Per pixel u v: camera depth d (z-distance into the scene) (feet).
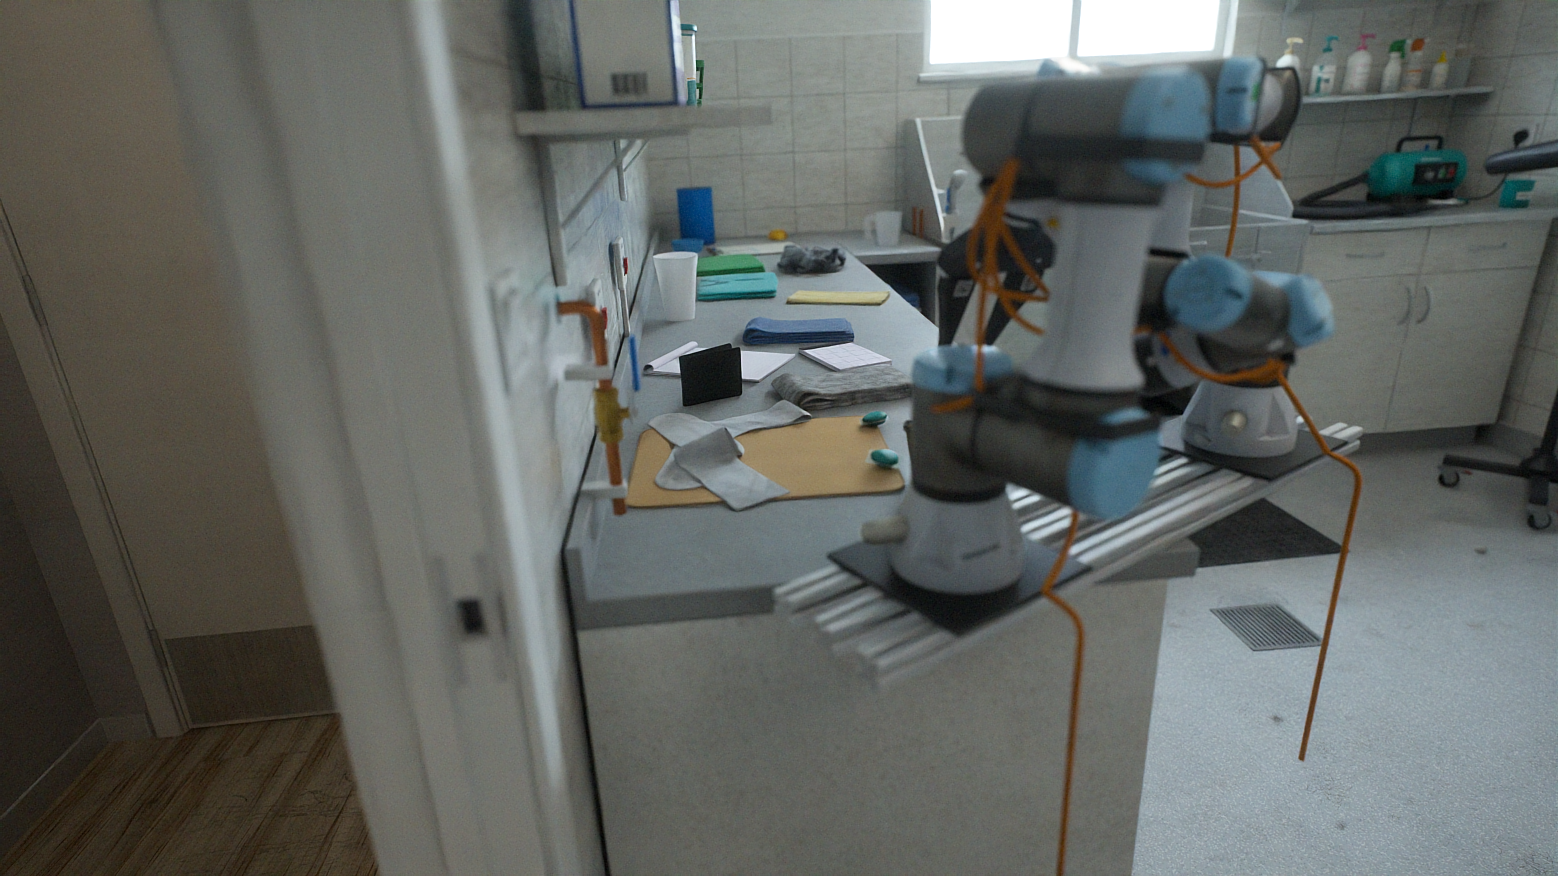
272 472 6.299
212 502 6.332
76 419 6.029
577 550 2.793
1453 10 11.109
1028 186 2.281
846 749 3.183
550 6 3.573
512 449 2.158
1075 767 3.322
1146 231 2.055
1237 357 2.640
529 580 2.241
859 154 10.968
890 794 3.278
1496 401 10.935
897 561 2.699
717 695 3.043
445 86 1.815
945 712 3.170
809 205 11.126
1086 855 3.486
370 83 1.681
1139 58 11.089
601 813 3.315
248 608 6.651
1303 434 3.659
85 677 6.689
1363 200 11.629
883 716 3.148
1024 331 9.775
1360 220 9.989
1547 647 7.286
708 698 3.044
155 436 6.125
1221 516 3.219
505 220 2.402
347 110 1.694
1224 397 3.482
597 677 2.967
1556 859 5.347
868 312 6.711
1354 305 10.289
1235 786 5.951
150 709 6.811
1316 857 5.395
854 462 3.857
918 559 2.635
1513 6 10.630
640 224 8.308
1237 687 6.924
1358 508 9.749
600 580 2.988
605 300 4.752
